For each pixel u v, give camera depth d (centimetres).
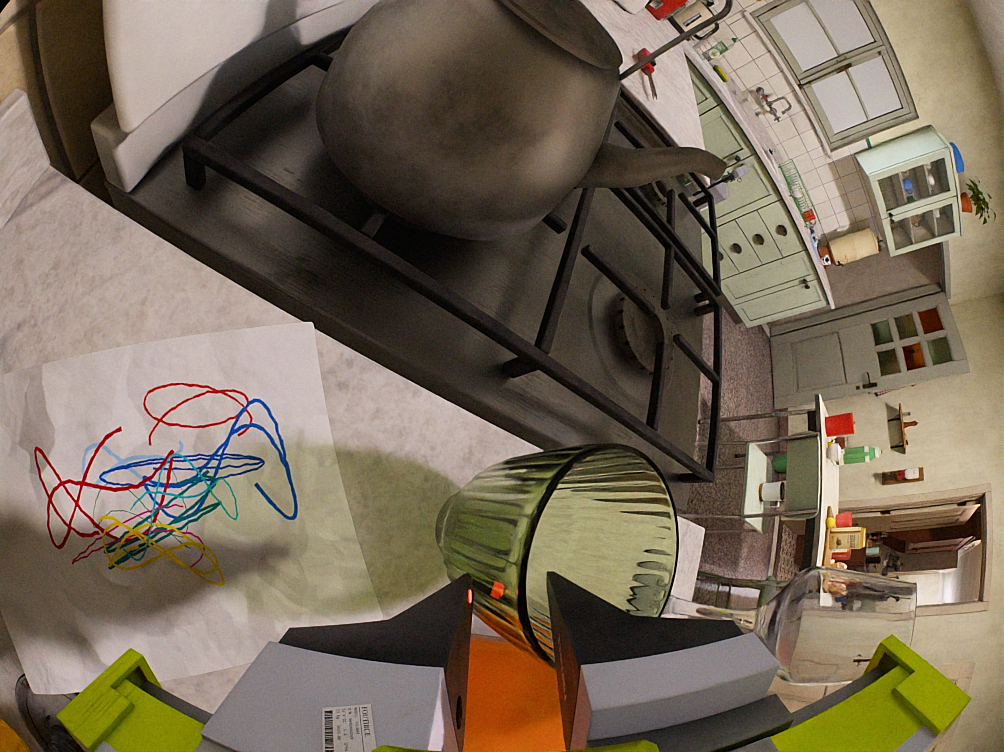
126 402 10.2
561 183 19.0
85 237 8.9
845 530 127.3
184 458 11.6
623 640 6.5
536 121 14.6
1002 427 127.7
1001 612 74.2
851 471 246.2
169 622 9.5
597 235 36.8
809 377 297.3
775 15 106.2
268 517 13.4
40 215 6.7
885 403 238.6
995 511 114.7
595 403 26.5
